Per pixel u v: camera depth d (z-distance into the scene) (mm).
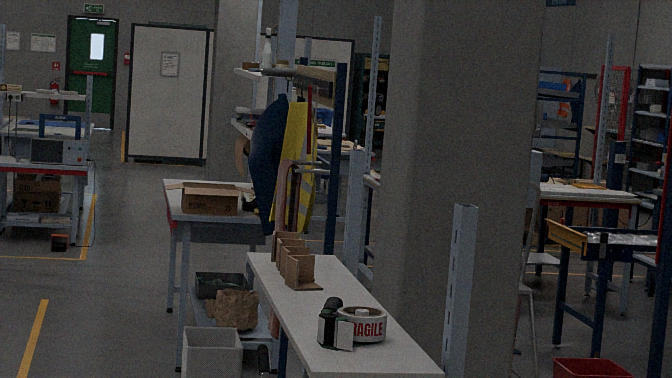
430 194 4185
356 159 3039
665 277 5537
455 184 4197
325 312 2281
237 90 13398
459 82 4149
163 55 16670
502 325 4301
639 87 15466
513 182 4234
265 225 6037
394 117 4413
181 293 6456
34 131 10644
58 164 9919
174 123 16838
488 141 4197
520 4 4150
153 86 16715
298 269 2655
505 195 4236
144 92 16704
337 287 2730
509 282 4284
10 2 21559
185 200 6391
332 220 5112
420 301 4233
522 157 4228
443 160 4177
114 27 21977
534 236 11860
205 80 16832
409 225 4187
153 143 16824
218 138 13434
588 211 11940
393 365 2087
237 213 6540
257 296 6735
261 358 3213
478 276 4259
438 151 4169
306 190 5604
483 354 4304
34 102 21875
